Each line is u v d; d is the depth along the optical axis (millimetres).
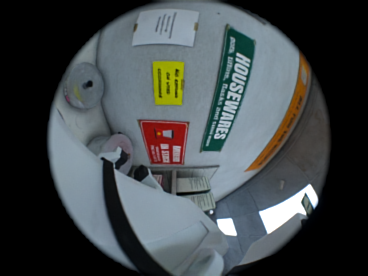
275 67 232
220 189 1400
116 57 173
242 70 272
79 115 156
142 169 80
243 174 1088
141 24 99
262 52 193
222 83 315
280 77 266
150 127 414
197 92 338
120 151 61
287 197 543
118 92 275
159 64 241
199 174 782
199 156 627
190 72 281
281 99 368
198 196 508
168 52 217
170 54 224
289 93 328
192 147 554
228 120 445
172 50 214
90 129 230
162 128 428
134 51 183
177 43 194
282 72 239
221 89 332
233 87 327
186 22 129
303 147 467
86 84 126
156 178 595
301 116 474
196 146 553
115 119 351
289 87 296
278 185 769
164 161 608
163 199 50
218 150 604
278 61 199
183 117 409
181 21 124
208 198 499
